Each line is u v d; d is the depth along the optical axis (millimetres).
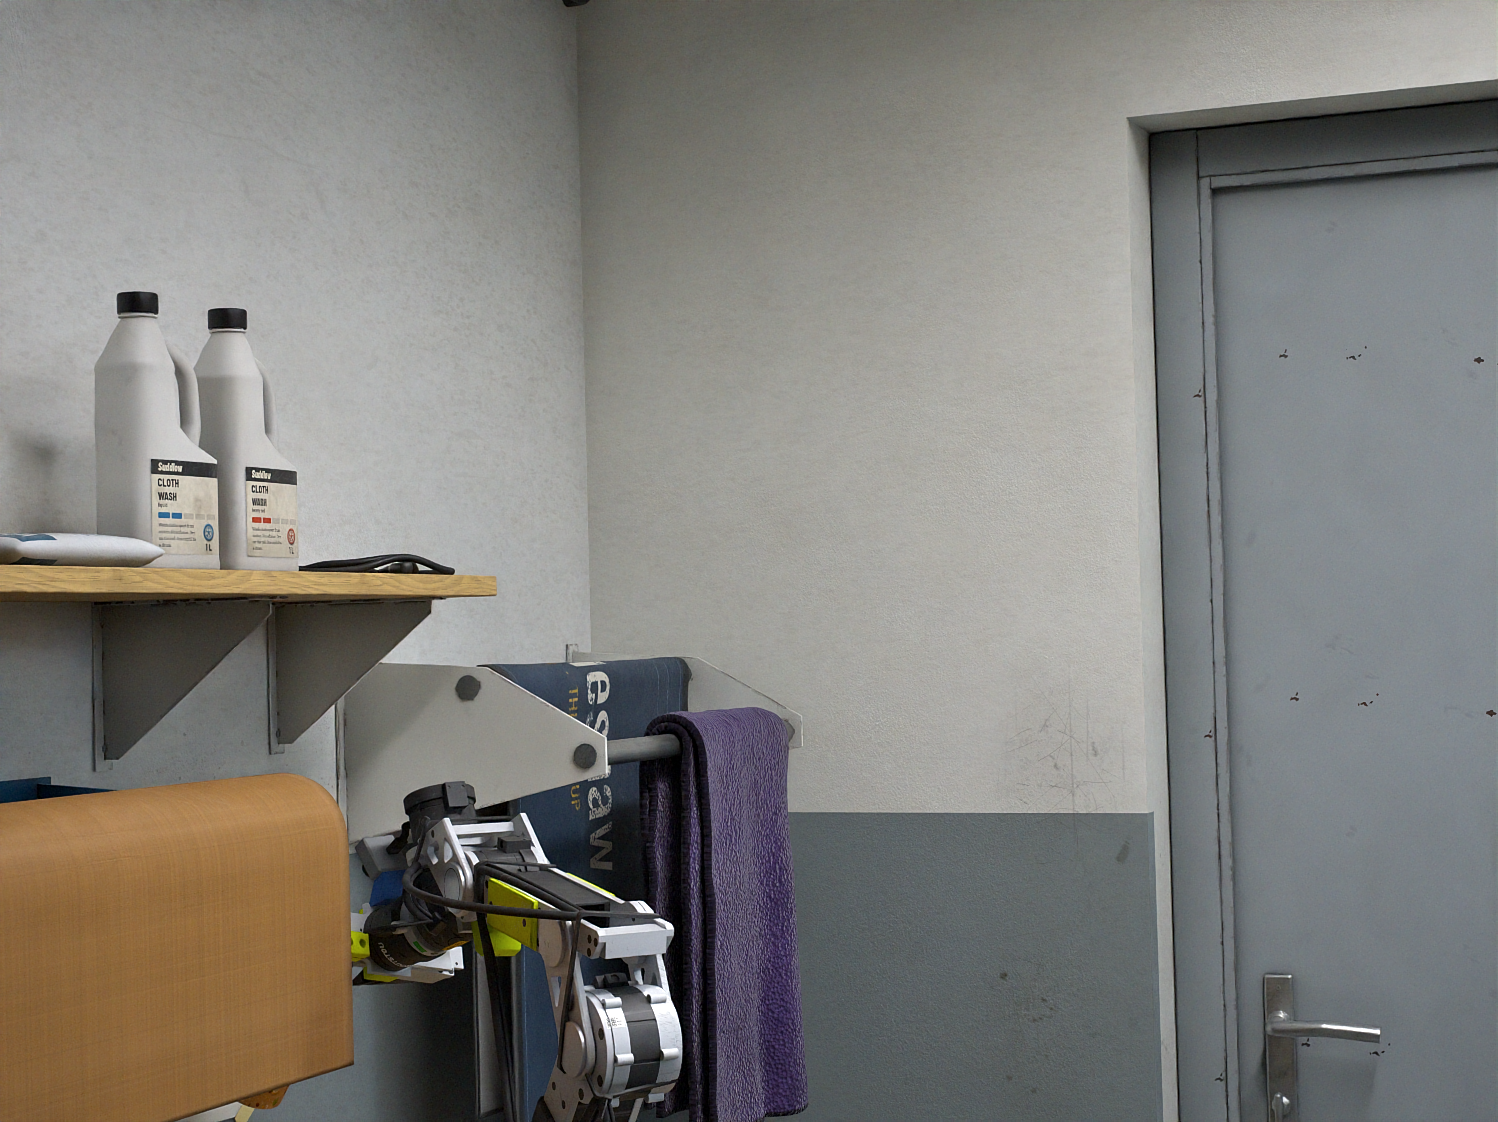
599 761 2540
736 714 2862
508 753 2578
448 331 2895
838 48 3094
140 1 2374
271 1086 1930
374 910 2247
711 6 3159
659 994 1921
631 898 2887
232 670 2473
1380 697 2947
